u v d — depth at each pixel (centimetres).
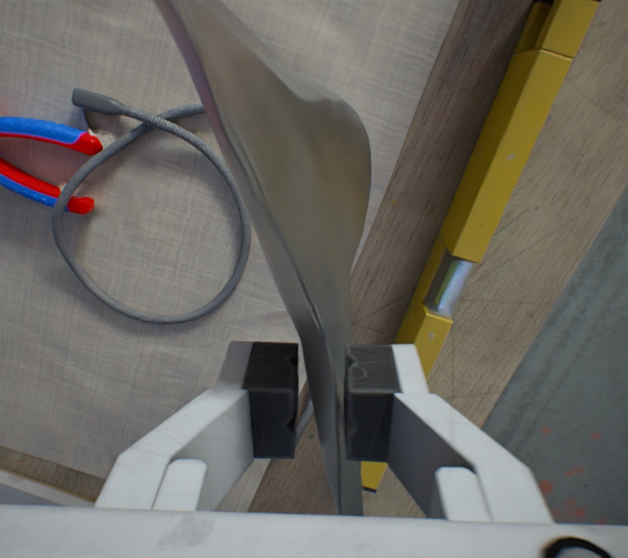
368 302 40.3
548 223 37.0
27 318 42.8
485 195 31.7
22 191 36.4
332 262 13.2
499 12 32.2
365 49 33.5
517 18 32.3
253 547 5.1
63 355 43.9
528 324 40.0
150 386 44.4
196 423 7.8
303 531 5.3
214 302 40.1
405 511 47.9
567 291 129.5
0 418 47.0
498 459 7.0
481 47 33.0
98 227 39.3
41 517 5.5
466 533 5.3
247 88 11.0
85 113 36.2
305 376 42.9
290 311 8.0
